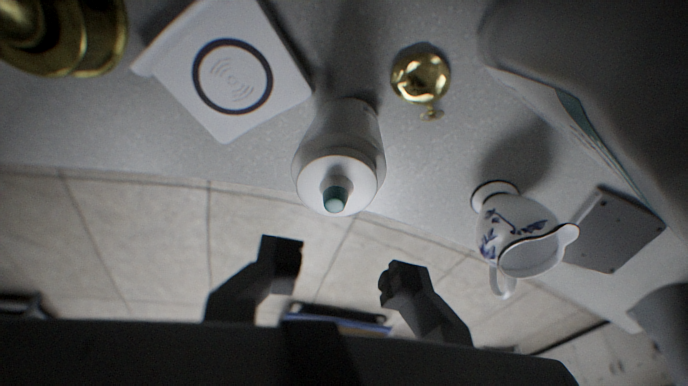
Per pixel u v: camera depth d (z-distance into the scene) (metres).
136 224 0.832
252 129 0.150
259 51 0.080
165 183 0.698
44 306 1.068
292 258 0.077
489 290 1.783
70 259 0.846
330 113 0.113
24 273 0.777
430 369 0.075
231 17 0.057
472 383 0.081
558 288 0.441
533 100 0.099
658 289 0.420
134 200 0.713
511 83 0.097
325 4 0.065
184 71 0.079
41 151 0.091
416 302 0.104
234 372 0.051
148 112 0.104
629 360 1.989
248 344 0.054
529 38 0.056
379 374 0.067
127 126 0.107
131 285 1.203
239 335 0.054
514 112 0.150
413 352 0.074
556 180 0.224
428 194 0.252
